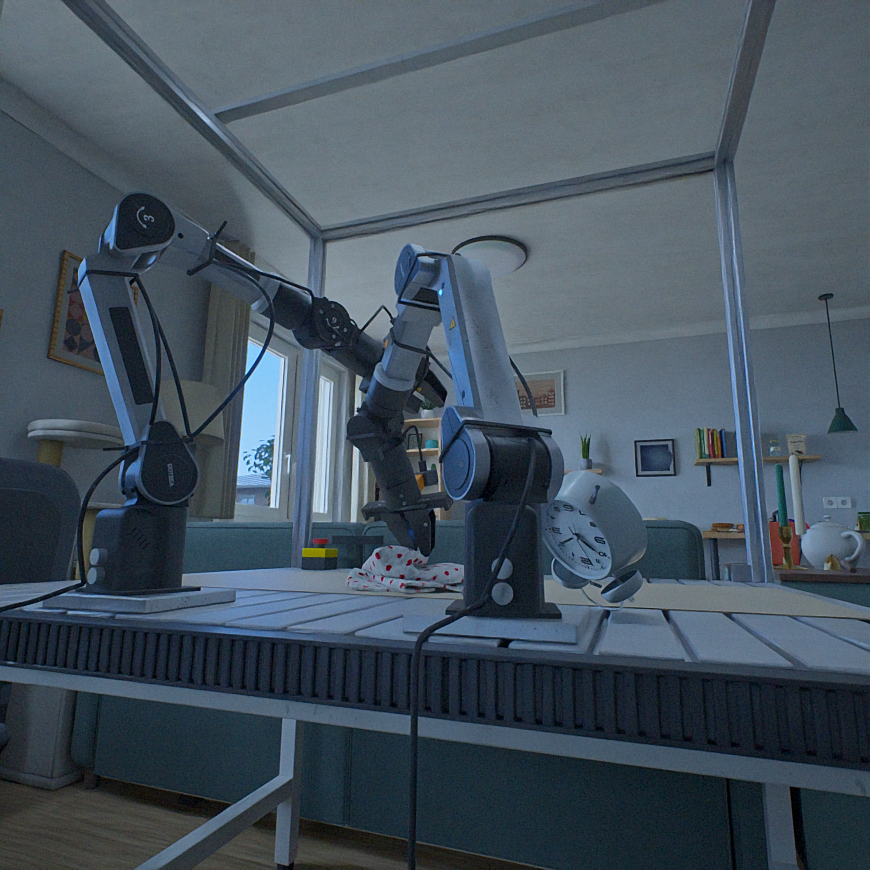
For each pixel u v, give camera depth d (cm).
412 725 35.9
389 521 88.6
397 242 342.2
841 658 36.7
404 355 74.9
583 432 479.2
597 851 129.5
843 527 156.5
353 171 277.5
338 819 151.7
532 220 316.9
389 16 195.7
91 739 185.0
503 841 136.7
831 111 234.9
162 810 172.8
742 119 123.5
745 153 260.7
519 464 48.4
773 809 110.6
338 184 287.7
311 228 169.0
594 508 56.9
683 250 346.4
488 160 268.1
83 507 54.2
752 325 447.0
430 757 146.1
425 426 524.0
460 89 226.5
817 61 211.0
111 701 184.3
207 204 306.6
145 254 64.9
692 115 238.3
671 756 36.8
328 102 234.3
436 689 38.6
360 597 75.0
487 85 224.4
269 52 210.8
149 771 174.6
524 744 39.9
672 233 327.8
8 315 229.0
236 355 330.8
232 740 166.5
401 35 202.9
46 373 242.7
